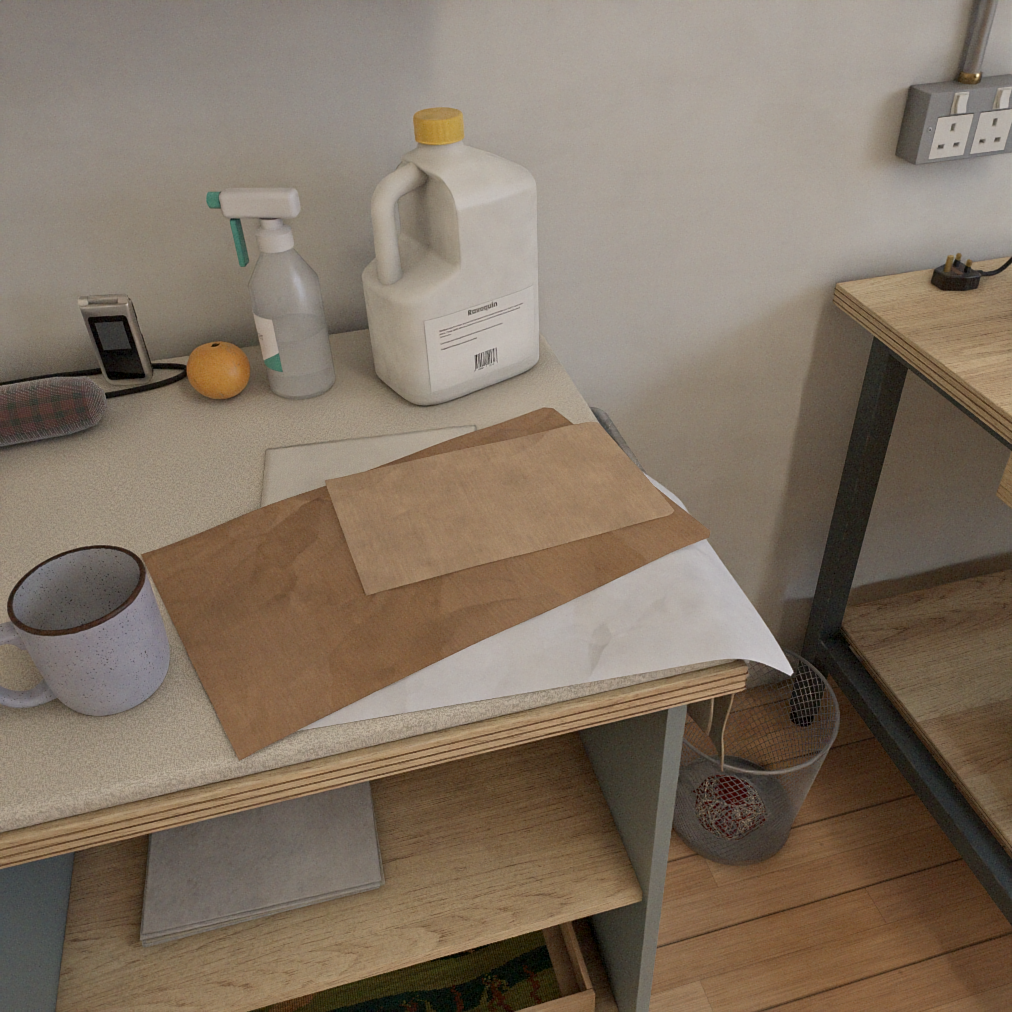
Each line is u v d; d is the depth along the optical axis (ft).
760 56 3.536
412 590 2.423
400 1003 4.097
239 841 3.388
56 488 2.864
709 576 2.479
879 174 3.974
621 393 4.302
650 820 2.976
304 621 2.343
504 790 3.594
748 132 3.705
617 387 4.276
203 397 3.275
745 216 3.925
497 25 3.229
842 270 4.218
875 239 4.166
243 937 3.162
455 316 3.012
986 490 5.400
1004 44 3.769
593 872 3.310
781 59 3.564
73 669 2.000
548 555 2.525
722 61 3.509
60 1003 3.007
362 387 3.294
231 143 3.229
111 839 2.051
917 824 5.134
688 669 2.254
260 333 3.118
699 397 4.437
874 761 5.472
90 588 2.209
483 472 2.835
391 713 2.113
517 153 3.512
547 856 3.365
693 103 3.576
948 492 5.322
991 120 3.794
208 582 2.483
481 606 2.365
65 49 2.939
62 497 2.826
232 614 2.375
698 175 3.758
